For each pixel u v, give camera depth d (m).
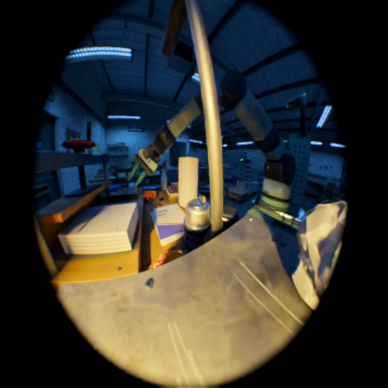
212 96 0.063
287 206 0.241
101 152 2.685
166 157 4.718
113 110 2.863
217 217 0.097
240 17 0.570
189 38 1.118
